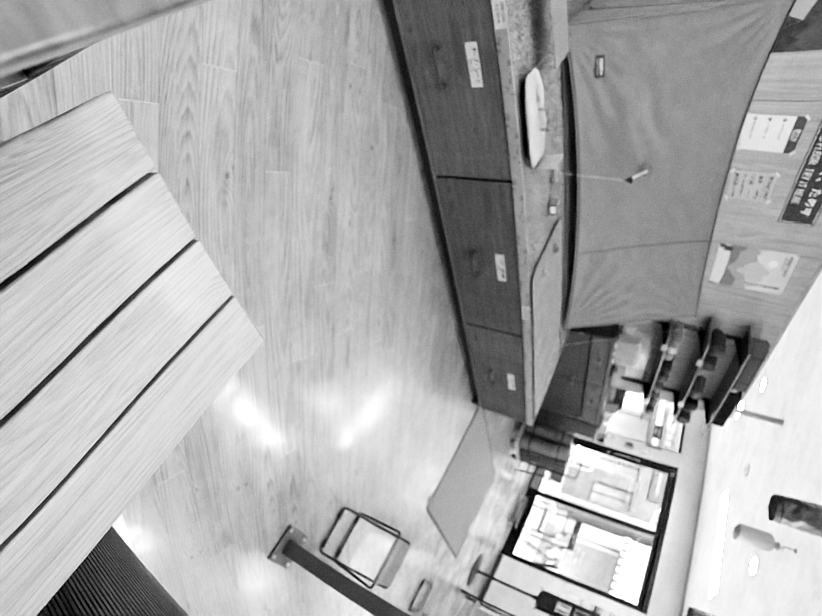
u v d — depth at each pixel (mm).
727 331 2984
